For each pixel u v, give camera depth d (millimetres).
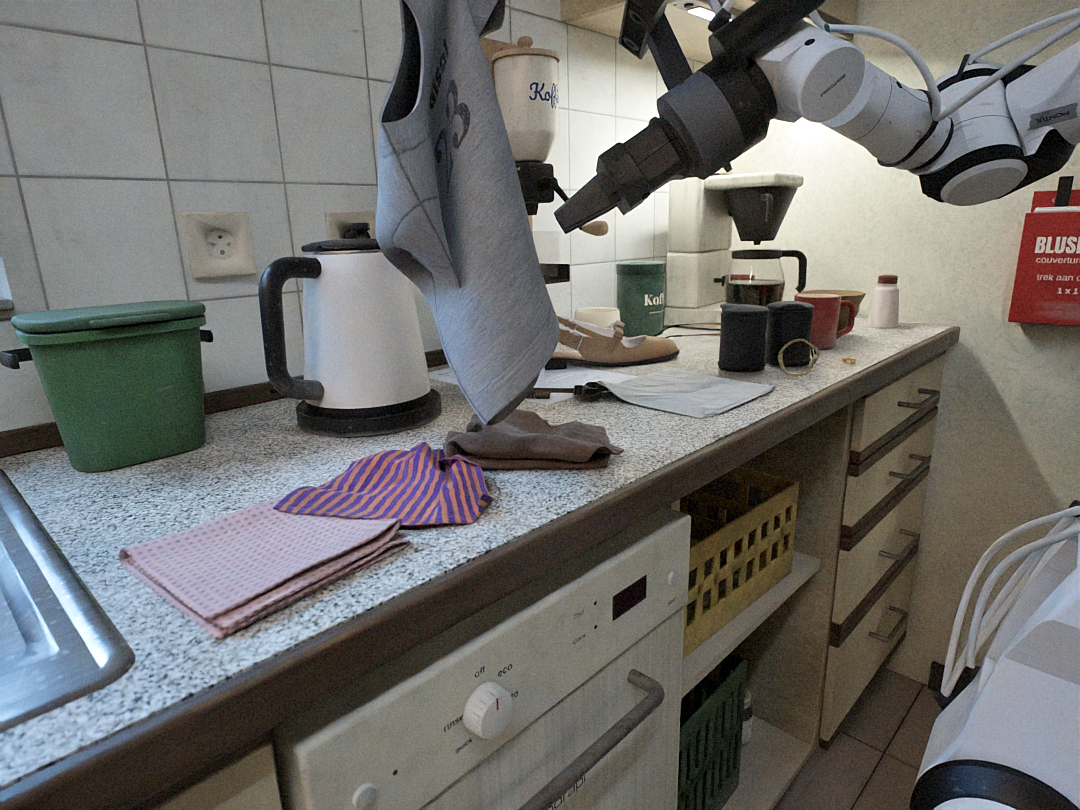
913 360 1181
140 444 691
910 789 1341
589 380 1011
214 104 834
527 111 1051
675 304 1472
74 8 719
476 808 530
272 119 888
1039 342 1331
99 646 383
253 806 393
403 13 504
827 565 1180
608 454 668
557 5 1219
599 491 593
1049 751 531
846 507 1153
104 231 773
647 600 662
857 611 1271
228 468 678
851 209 1522
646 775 734
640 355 1107
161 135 798
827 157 1534
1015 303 1300
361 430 763
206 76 823
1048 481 1371
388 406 778
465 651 486
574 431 717
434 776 483
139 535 532
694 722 997
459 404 897
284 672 369
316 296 754
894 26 1387
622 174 583
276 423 833
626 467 650
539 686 556
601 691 636
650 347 1117
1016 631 609
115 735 320
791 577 1127
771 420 790
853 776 1377
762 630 1305
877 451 1193
